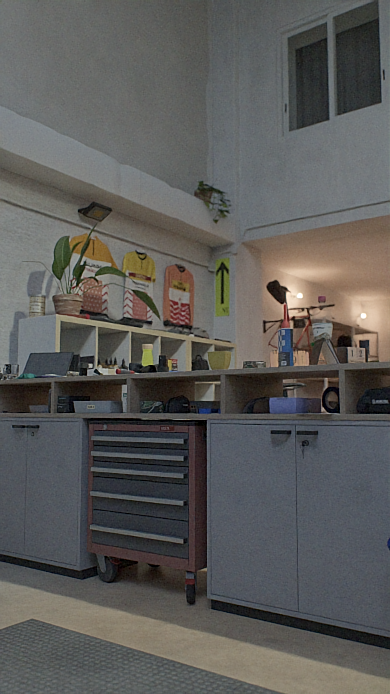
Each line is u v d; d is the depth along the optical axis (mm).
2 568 3276
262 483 2483
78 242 4578
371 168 5711
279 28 6455
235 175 6497
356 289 9004
